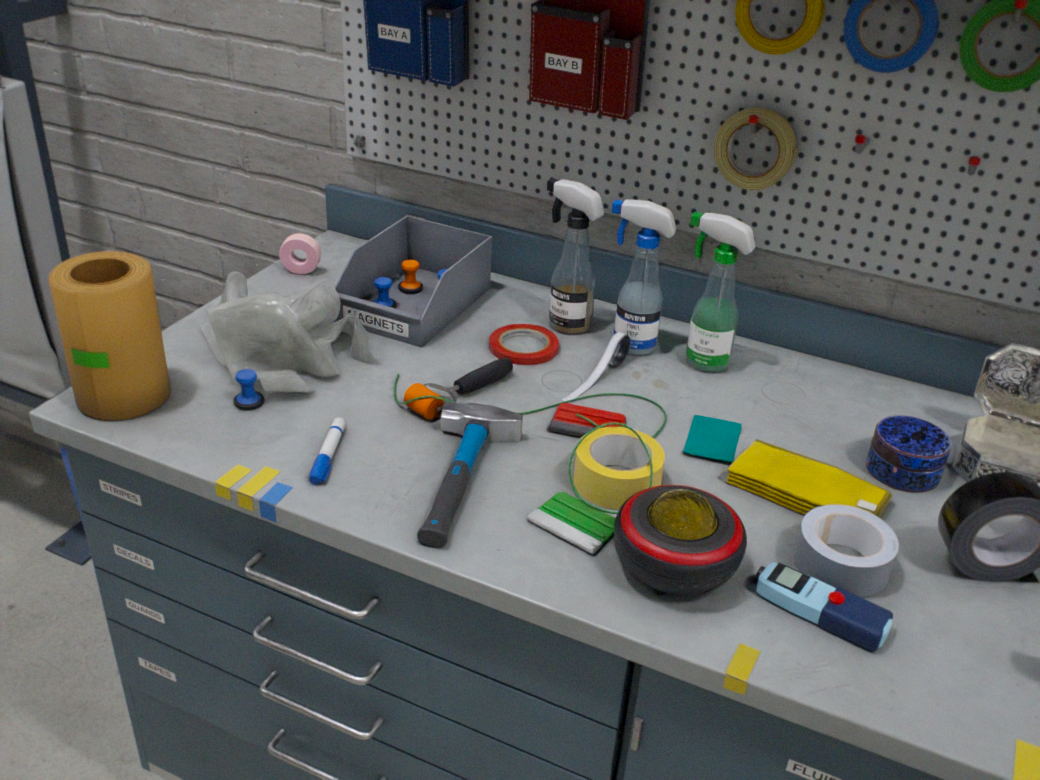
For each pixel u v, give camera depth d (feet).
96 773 6.506
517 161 5.739
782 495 4.366
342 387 5.012
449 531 4.156
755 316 5.537
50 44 6.918
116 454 4.559
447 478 4.292
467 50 5.469
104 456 4.607
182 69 6.528
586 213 5.221
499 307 5.784
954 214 4.857
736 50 4.934
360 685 4.664
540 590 3.896
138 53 6.622
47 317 6.679
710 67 5.027
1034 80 4.286
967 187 4.774
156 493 4.642
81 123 7.145
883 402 5.142
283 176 6.586
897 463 4.481
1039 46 4.375
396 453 4.581
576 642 3.908
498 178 5.844
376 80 5.885
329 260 6.179
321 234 6.485
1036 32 4.355
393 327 5.383
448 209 6.157
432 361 5.258
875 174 4.928
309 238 5.933
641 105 5.272
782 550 4.158
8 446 9.323
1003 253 4.844
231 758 5.634
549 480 4.471
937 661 3.688
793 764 3.704
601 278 5.841
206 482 4.368
